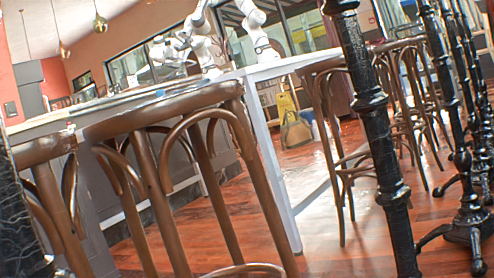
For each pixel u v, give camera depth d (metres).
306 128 5.232
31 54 9.509
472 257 1.391
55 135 0.621
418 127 2.308
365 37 6.562
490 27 5.428
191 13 8.254
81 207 1.951
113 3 8.207
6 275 0.202
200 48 3.355
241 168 4.629
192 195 3.982
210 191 1.168
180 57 2.854
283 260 0.984
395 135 2.319
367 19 6.474
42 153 0.585
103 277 1.969
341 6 0.675
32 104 2.929
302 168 3.927
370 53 1.800
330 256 1.888
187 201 3.917
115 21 9.458
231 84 0.896
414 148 2.276
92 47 10.114
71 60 10.719
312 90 1.880
